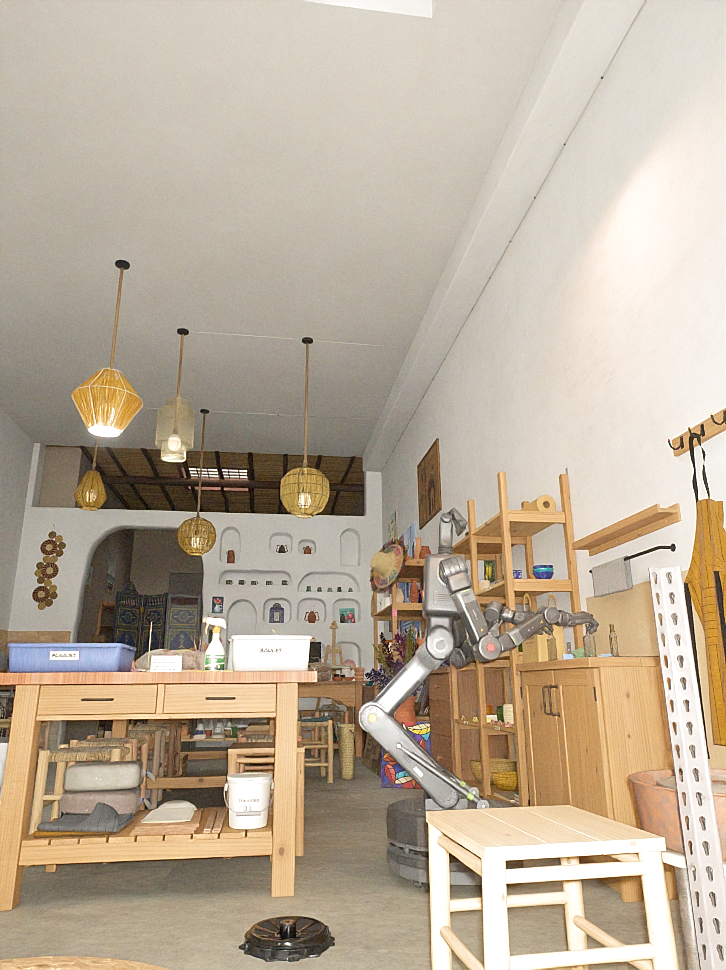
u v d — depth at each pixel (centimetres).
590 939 194.9
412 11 333.1
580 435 351.1
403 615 661.7
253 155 419.3
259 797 249.9
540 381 405.6
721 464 241.0
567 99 353.2
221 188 446.8
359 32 340.9
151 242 500.4
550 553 383.1
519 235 448.9
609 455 320.5
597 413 333.6
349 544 946.8
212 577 890.4
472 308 546.7
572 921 145.2
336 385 740.9
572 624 271.1
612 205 325.7
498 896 113.2
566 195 377.9
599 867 118.7
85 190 447.6
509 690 436.9
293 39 344.3
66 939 198.2
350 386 743.7
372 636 898.5
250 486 1062.7
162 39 343.7
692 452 248.2
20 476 860.9
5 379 720.1
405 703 511.5
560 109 359.3
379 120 394.1
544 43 346.6
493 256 482.1
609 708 245.8
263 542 913.2
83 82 367.8
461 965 177.6
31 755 238.7
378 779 531.4
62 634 843.0
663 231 282.0
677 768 117.7
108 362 684.4
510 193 420.4
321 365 694.5
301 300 577.2
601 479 327.4
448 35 342.9
